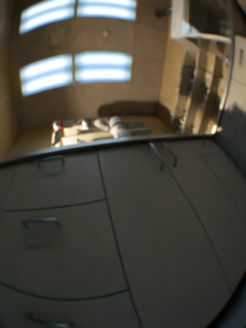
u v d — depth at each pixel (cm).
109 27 143.7
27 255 20.5
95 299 17.5
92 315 14.3
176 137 69.2
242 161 55.9
